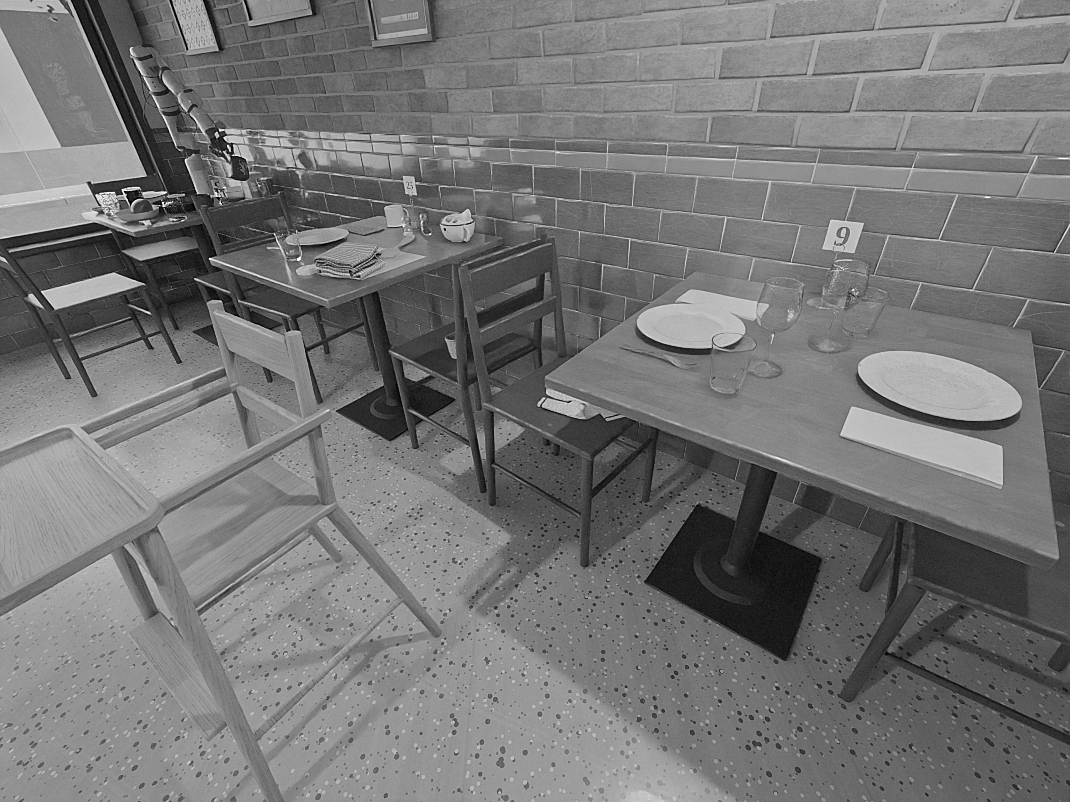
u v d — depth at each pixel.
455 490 1.832
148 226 2.329
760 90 1.233
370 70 1.999
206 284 2.530
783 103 1.213
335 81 2.150
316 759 1.111
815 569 1.471
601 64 1.435
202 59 2.718
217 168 3.189
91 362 2.840
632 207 1.577
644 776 1.062
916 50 1.034
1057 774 1.038
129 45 2.985
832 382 0.963
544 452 2.001
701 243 1.494
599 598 1.429
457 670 1.268
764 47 1.186
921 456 0.760
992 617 1.336
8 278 2.382
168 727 1.179
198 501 1.021
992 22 0.956
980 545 0.653
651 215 1.550
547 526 1.668
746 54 1.214
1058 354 1.114
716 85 1.282
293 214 2.872
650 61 1.352
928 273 1.191
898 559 1.162
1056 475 1.219
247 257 1.850
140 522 0.678
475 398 2.236
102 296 2.414
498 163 1.817
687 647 1.297
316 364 2.718
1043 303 1.091
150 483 1.929
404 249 1.863
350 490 1.853
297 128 2.473
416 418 2.218
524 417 1.409
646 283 1.670
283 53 2.277
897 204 1.168
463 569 1.532
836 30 1.095
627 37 1.360
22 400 2.505
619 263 1.699
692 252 1.524
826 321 1.196
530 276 1.490
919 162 1.110
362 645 1.335
